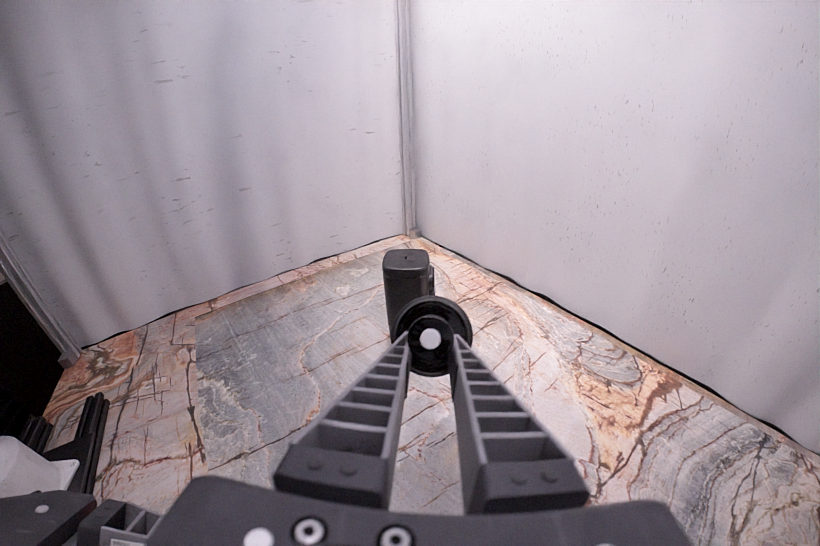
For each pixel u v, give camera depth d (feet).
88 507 0.287
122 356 1.413
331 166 2.244
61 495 0.268
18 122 0.820
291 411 1.198
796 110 0.559
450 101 2.001
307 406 1.228
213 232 1.867
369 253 2.618
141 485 0.787
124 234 1.455
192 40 1.243
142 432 0.996
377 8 1.838
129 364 1.361
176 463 0.904
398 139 2.508
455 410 0.435
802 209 0.642
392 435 0.271
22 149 0.877
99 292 1.446
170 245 1.687
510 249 2.091
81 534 0.240
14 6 0.598
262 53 1.541
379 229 2.838
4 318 1.974
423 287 1.319
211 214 1.811
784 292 0.760
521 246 1.987
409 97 2.256
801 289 0.696
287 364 1.453
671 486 0.765
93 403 0.980
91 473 0.744
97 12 0.856
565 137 1.437
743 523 0.571
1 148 0.795
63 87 0.898
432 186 2.531
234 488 0.169
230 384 1.308
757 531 0.534
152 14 1.021
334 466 0.220
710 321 1.067
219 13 1.245
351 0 1.679
